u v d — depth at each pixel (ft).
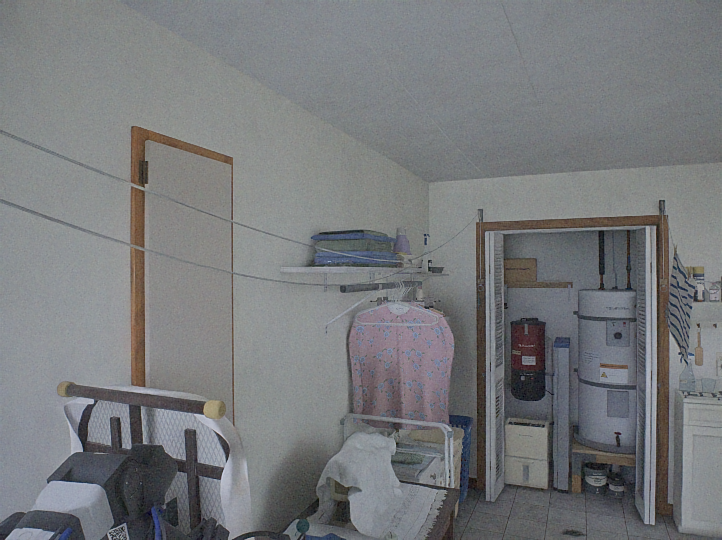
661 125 8.207
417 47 5.389
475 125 8.283
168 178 4.769
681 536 10.312
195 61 5.273
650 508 10.784
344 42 5.263
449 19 4.780
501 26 4.913
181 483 3.360
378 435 7.136
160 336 4.662
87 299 4.083
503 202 12.769
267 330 6.487
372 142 9.351
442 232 13.378
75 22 3.968
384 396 8.631
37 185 3.692
